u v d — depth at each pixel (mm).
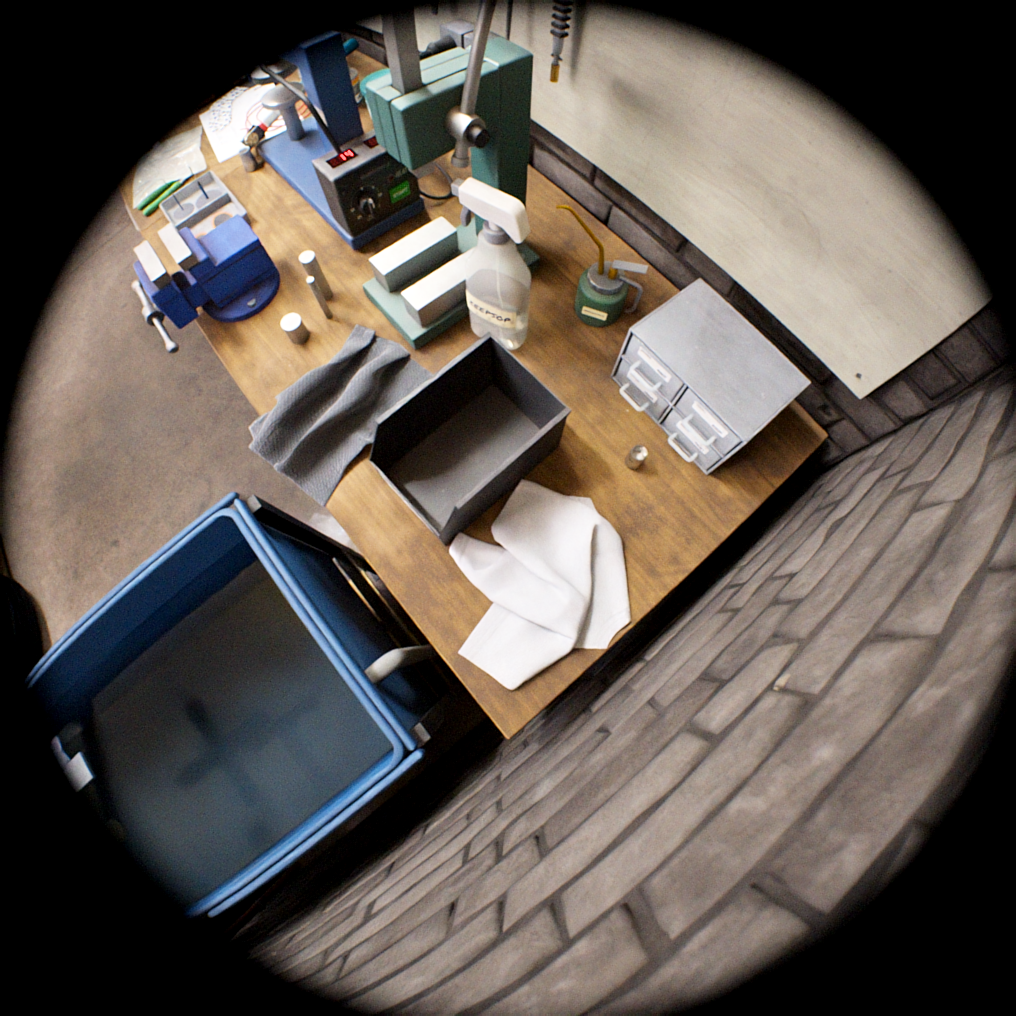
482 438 691
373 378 678
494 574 620
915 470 444
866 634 293
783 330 676
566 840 351
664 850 257
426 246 694
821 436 716
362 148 653
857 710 231
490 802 600
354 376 672
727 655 443
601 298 690
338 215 721
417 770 1380
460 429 693
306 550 952
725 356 603
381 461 640
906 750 180
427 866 532
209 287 669
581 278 701
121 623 723
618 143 652
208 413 1658
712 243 653
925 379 534
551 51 605
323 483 668
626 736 459
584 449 696
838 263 519
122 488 1573
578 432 702
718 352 604
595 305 700
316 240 784
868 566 371
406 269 701
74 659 685
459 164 499
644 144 619
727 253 644
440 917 373
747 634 448
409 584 636
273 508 809
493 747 910
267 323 736
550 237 798
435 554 648
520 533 639
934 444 455
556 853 343
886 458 556
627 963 190
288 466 639
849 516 498
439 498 665
